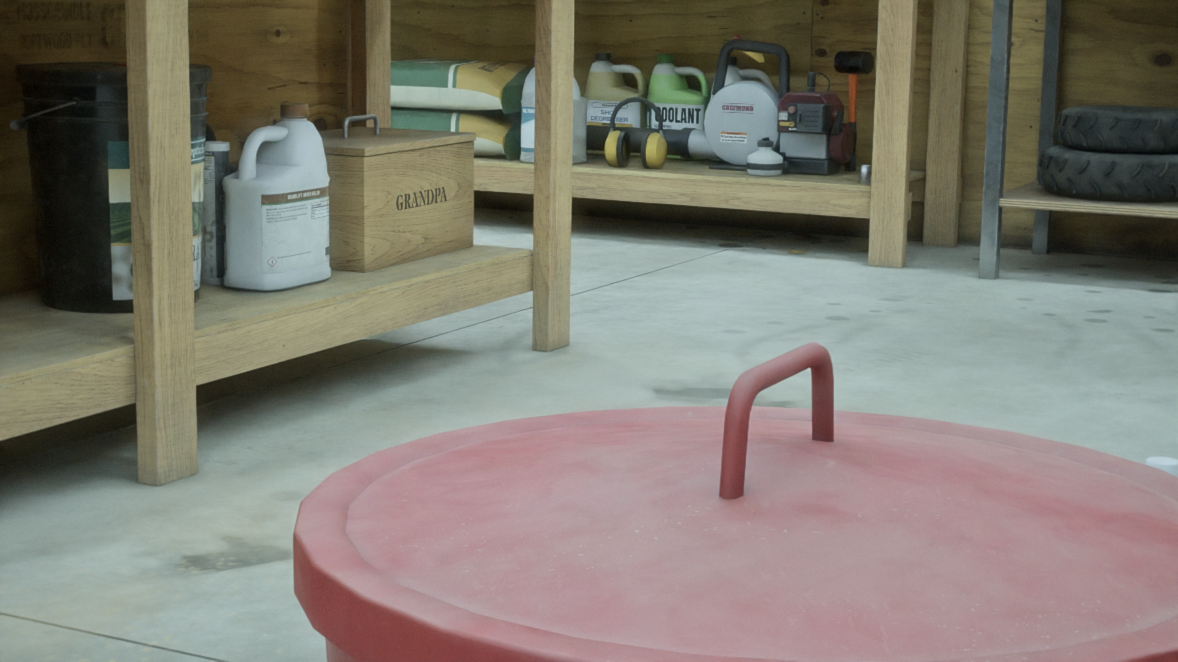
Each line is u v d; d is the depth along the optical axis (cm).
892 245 488.1
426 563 69.7
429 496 77.6
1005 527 71.8
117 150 287.6
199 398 327.5
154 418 269.1
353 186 335.3
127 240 291.1
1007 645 62.3
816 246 526.7
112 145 287.3
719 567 67.1
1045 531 72.0
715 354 372.5
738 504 71.9
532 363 361.3
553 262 370.3
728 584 65.8
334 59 385.2
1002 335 397.1
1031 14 516.4
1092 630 63.9
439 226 359.7
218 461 285.4
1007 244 528.8
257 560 237.5
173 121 266.0
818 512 71.2
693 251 513.6
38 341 270.5
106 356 264.0
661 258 499.8
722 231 555.4
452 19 599.4
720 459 76.4
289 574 232.1
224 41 353.5
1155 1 501.1
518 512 73.6
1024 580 67.1
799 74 549.4
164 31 262.6
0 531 248.2
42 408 253.7
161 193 265.2
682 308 424.2
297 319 303.3
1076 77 513.5
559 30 363.6
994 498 75.0
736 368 359.4
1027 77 519.5
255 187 311.3
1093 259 509.4
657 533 70.0
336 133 362.0
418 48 606.7
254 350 294.0
